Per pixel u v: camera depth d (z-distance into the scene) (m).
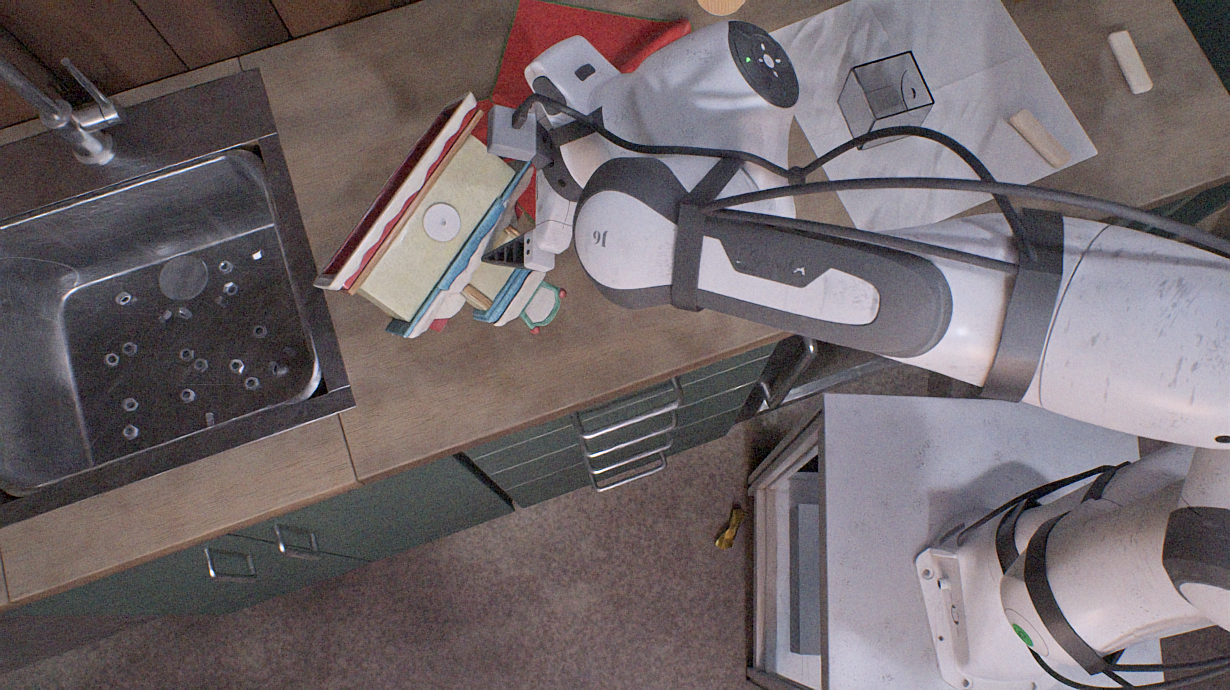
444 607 1.903
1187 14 1.667
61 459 1.185
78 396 1.269
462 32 1.210
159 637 1.890
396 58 1.200
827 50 1.197
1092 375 0.474
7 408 1.114
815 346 1.232
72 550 1.033
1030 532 0.918
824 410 1.186
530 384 1.081
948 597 1.094
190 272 1.317
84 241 1.222
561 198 0.760
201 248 1.327
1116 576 0.718
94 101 1.186
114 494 1.049
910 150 1.158
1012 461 1.165
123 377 1.277
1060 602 0.751
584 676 1.864
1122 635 0.737
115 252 1.269
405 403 1.076
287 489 1.050
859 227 1.130
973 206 1.136
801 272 0.524
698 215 0.544
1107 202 0.423
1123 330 0.460
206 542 1.157
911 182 0.447
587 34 1.205
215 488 1.050
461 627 1.892
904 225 1.130
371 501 1.272
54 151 1.165
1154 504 0.700
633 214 0.571
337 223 1.138
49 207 1.146
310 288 1.113
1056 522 0.818
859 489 1.157
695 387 1.315
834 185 0.470
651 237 0.568
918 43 1.199
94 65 1.138
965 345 0.506
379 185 1.151
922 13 1.211
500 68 1.193
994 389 0.515
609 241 0.582
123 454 1.248
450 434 1.065
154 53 1.154
